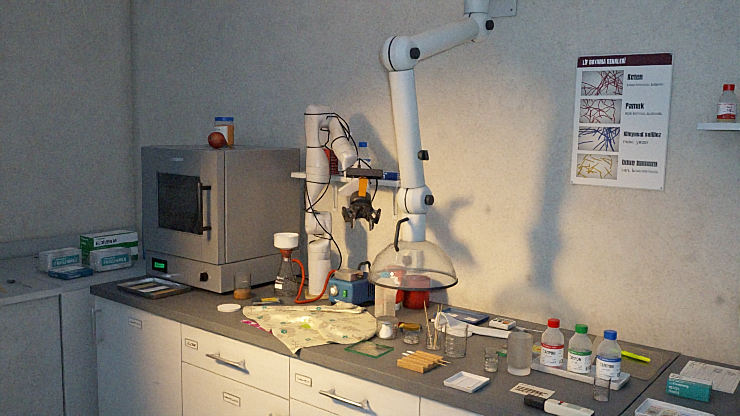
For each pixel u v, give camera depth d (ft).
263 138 10.579
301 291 8.916
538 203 7.912
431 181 8.777
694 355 7.020
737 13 6.512
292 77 10.094
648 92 7.050
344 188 7.792
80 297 9.597
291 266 9.921
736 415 5.580
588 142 7.476
